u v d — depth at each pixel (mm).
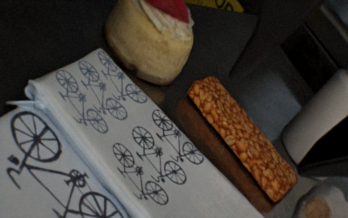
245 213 465
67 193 383
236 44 706
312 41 822
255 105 634
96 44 528
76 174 399
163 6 515
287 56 848
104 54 491
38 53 470
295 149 603
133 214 400
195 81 559
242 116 569
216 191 462
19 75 440
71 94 428
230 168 528
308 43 826
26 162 376
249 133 555
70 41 507
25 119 400
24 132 392
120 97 471
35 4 511
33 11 503
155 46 522
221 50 671
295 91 720
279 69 734
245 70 176
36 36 483
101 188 407
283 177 540
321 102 590
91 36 531
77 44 510
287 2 144
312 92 749
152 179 432
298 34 836
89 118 426
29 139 392
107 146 421
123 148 435
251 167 536
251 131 561
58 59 481
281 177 539
